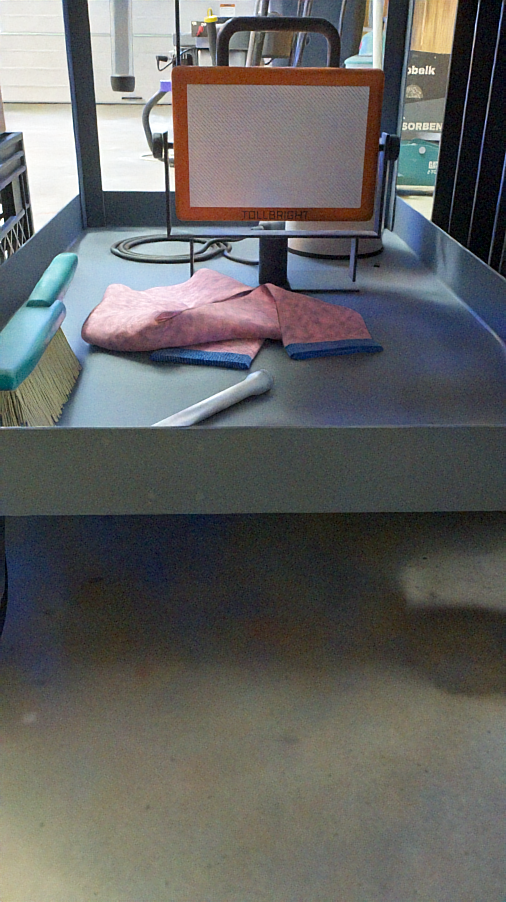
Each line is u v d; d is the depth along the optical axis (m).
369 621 0.561
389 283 0.915
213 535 0.659
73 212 1.105
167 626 0.553
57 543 0.646
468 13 0.975
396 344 0.718
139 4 6.301
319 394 0.609
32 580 0.600
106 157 3.141
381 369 0.659
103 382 0.626
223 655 0.527
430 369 0.661
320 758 0.450
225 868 0.388
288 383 0.628
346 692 0.497
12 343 0.532
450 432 0.432
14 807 0.418
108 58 6.482
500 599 0.585
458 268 0.862
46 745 0.456
